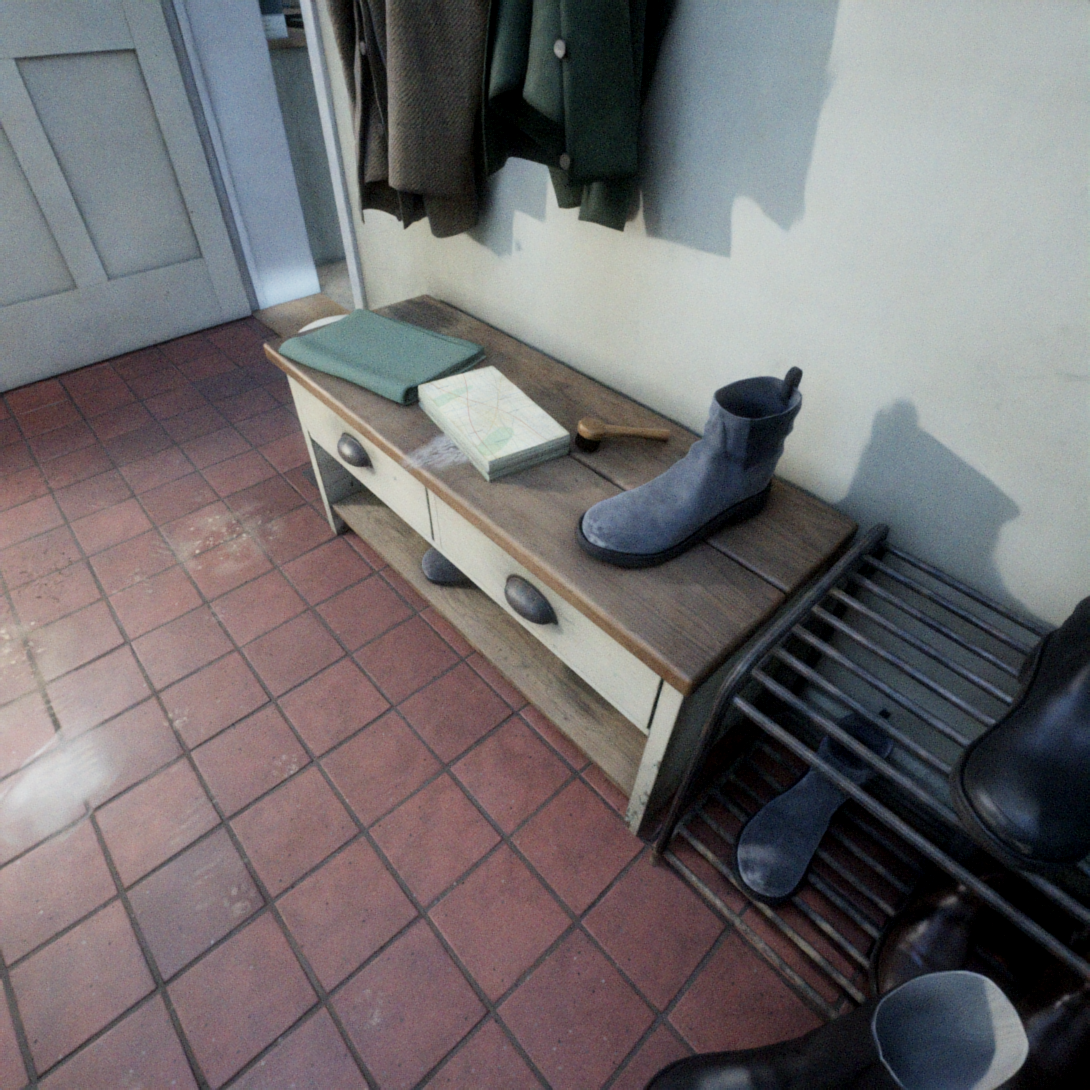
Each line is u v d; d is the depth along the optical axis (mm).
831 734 577
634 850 939
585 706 1016
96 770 1004
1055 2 467
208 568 1349
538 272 1058
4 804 958
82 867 896
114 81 1682
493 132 756
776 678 1062
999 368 618
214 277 2125
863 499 802
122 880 885
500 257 1112
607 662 760
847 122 617
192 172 1919
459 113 910
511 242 1072
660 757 776
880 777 984
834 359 745
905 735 572
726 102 696
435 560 1182
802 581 721
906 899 893
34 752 1025
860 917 821
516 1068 744
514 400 926
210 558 1372
